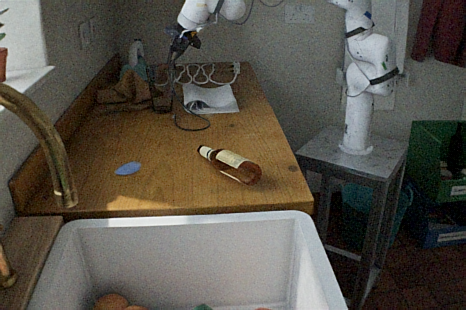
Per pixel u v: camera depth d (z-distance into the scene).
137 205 0.825
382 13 1.823
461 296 1.717
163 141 1.106
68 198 0.438
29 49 0.981
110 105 1.371
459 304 1.674
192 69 1.799
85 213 0.811
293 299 0.843
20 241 0.710
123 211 0.815
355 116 1.370
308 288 0.713
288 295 0.887
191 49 1.901
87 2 1.367
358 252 2.066
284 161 0.993
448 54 1.821
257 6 1.833
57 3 1.058
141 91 1.352
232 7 1.068
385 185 1.276
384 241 1.683
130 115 1.292
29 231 0.740
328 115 2.106
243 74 1.710
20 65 0.998
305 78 2.007
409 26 1.914
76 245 0.778
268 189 0.877
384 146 1.473
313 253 0.702
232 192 0.868
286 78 2.000
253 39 1.902
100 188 0.886
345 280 1.882
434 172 1.917
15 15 0.936
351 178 1.341
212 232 0.799
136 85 1.356
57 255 0.695
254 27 1.876
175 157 1.019
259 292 0.879
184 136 1.134
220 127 1.189
